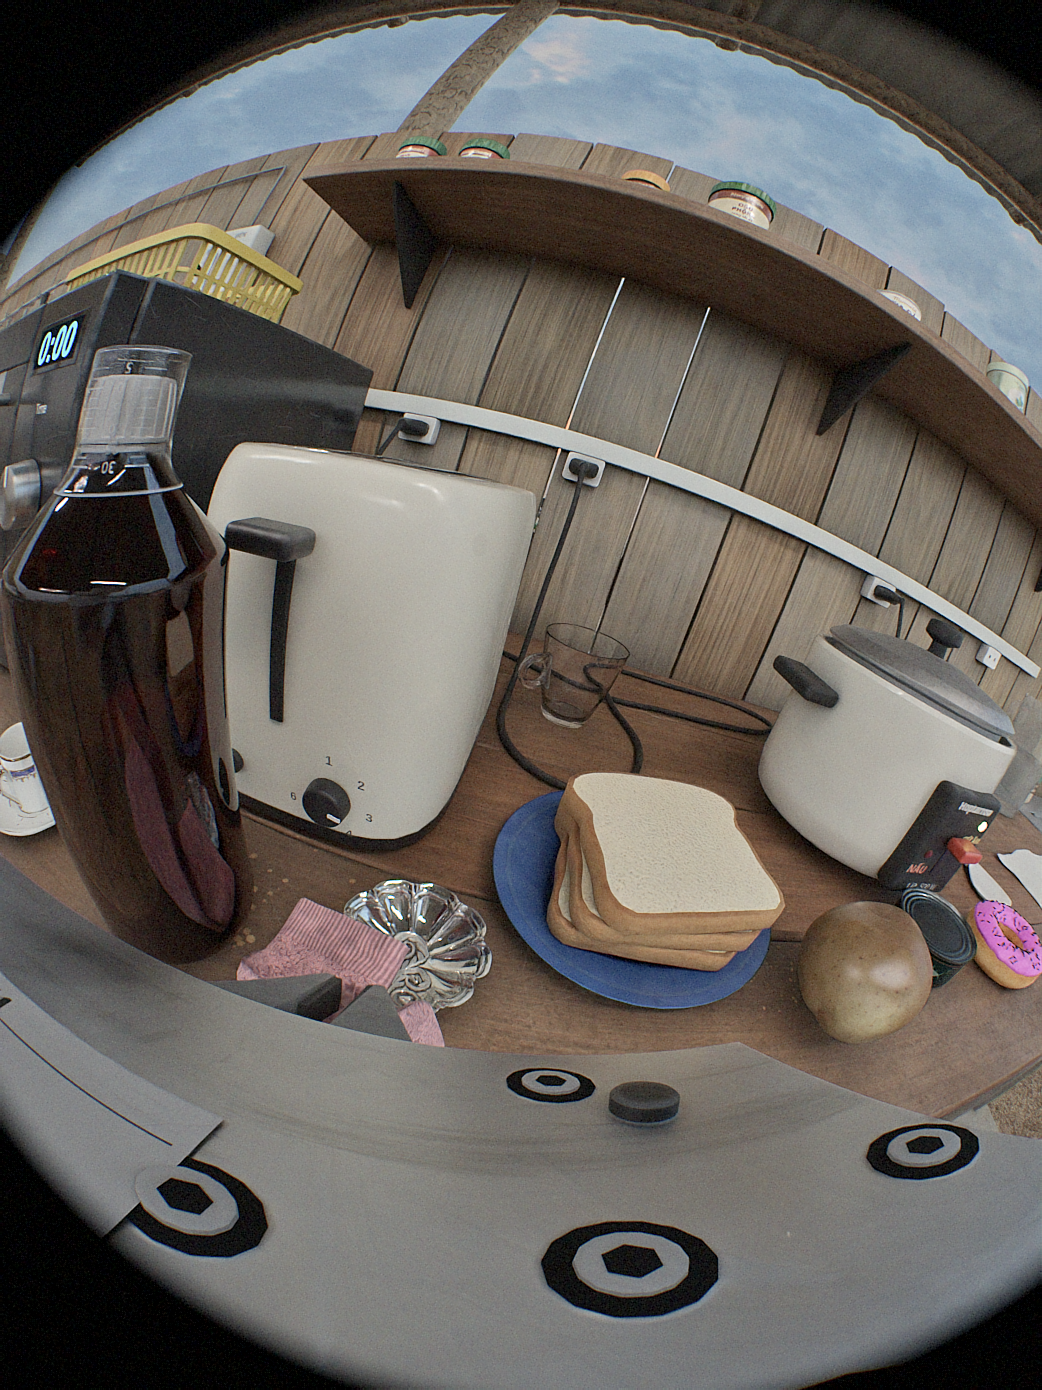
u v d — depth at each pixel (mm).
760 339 500
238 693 183
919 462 564
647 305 481
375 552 167
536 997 186
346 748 196
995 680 722
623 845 229
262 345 234
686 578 638
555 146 349
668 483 574
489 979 187
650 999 186
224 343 192
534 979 196
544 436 538
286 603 166
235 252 181
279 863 196
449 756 246
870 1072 168
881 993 163
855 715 322
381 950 154
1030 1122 550
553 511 595
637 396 536
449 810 288
